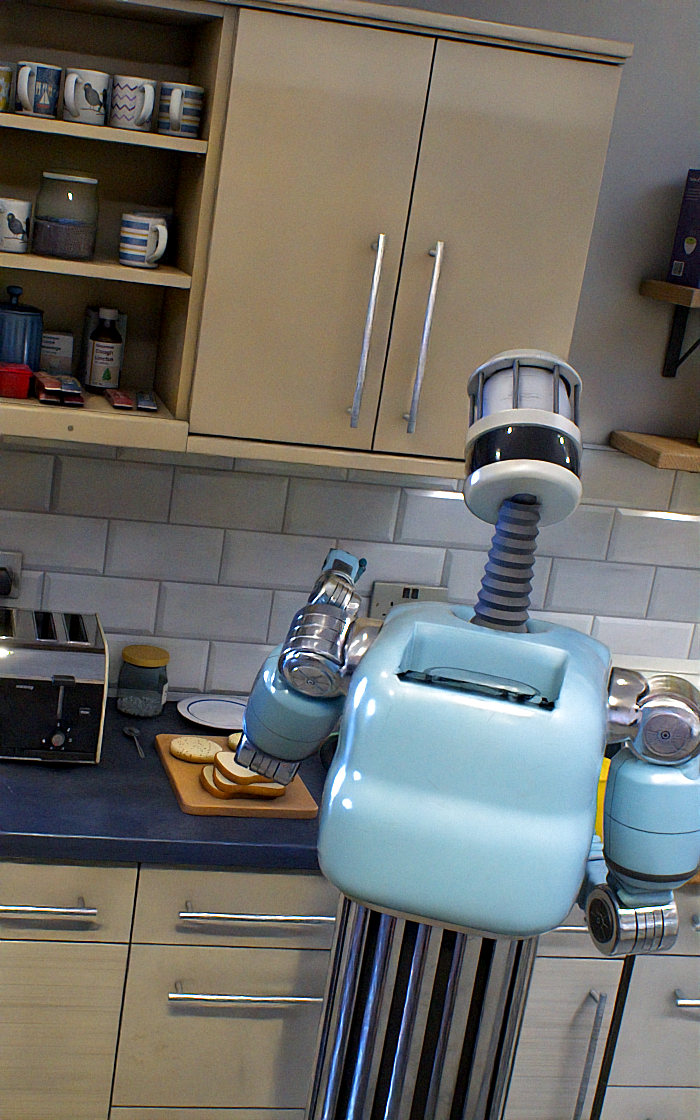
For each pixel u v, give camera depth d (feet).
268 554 9.314
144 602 9.266
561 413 6.131
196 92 7.631
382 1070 5.964
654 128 9.001
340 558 8.405
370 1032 5.866
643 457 9.028
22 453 8.890
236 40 7.398
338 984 5.923
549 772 5.435
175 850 7.550
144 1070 7.952
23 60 8.234
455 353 8.029
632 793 6.130
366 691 5.605
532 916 5.532
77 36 8.247
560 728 5.422
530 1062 8.354
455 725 5.478
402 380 8.021
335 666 6.332
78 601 9.192
